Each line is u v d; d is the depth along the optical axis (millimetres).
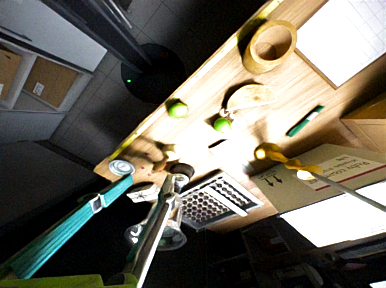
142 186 448
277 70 279
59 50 740
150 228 84
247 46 244
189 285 1095
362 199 146
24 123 996
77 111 1199
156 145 377
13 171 973
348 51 257
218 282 1259
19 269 62
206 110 325
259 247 1313
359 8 228
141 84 850
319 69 273
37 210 875
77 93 1099
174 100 316
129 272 62
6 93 778
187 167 387
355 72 273
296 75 282
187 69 1009
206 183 399
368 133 302
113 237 1161
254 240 1364
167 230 219
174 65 793
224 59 274
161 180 441
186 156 391
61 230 85
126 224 1325
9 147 1089
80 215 100
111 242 1121
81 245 987
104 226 1187
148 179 441
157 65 796
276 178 340
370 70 273
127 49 576
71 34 714
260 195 457
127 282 54
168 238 205
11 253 769
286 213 246
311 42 252
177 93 308
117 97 1127
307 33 246
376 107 272
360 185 216
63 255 890
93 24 415
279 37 236
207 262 1364
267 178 361
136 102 1141
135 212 1499
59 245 83
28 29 592
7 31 536
